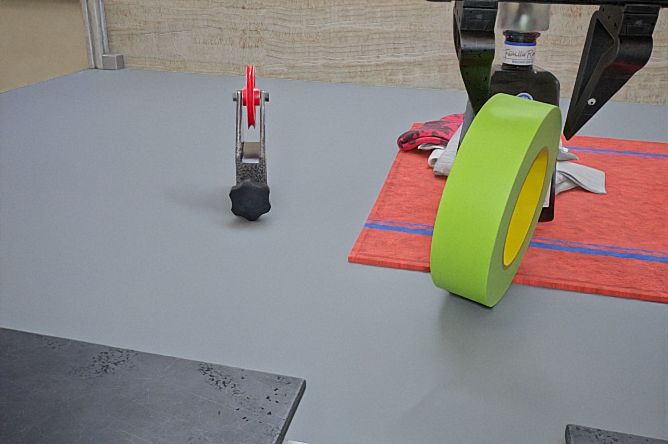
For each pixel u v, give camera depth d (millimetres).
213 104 952
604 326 400
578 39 1019
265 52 1148
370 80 1122
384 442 300
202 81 1117
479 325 397
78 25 1706
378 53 1101
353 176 658
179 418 244
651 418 320
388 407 323
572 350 374
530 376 350
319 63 1132
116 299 416
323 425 310
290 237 513
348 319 400
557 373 353
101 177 637
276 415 247
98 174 645
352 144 769
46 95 982
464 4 348
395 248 489
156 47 1193
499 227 347
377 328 391
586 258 481
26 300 412
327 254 486
